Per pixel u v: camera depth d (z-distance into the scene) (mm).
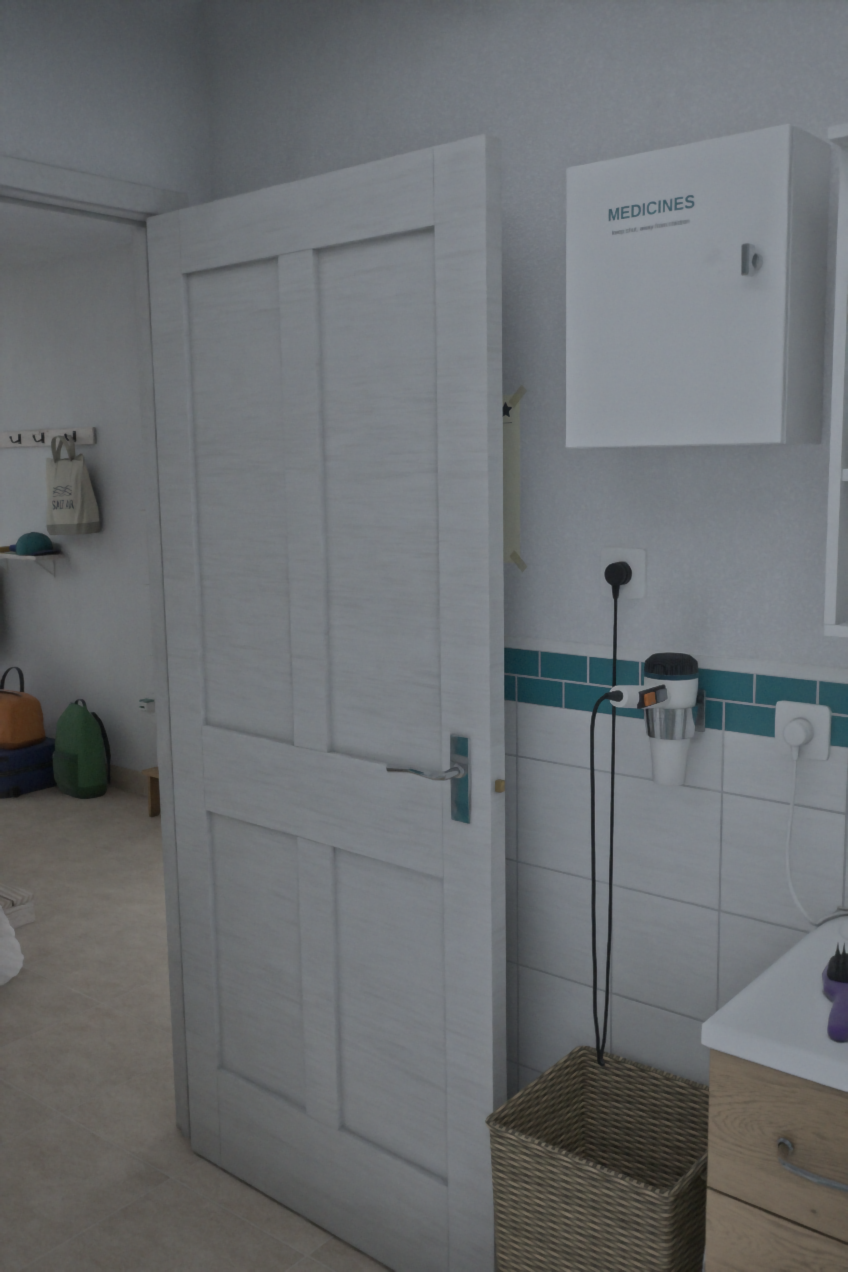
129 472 5275
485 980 1978
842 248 1507
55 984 3495
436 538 1949
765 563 1789
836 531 1557
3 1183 2525
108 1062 3032
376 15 2128
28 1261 2275
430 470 1940
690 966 1950
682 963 1959
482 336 1819
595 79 1869
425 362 1919
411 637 2014
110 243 5081
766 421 1608
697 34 1755
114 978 3530
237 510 2276
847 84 1628
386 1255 2230
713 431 1659
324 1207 2336
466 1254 2087
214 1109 2546
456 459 1883
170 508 2392
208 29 2402
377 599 2056
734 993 1904
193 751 2440
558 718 2056
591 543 1979
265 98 2326
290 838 2290
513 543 2079
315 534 2120
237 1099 2486
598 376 1764
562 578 2024
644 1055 2029
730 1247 1452
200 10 2398
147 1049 3096
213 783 2408
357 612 2093
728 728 1853
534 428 2023
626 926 2020
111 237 4949
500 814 1947
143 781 5475
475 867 1962
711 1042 1419
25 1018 3282
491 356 1827
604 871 2035
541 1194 1795
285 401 2130
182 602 2403
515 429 2046
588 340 1767
